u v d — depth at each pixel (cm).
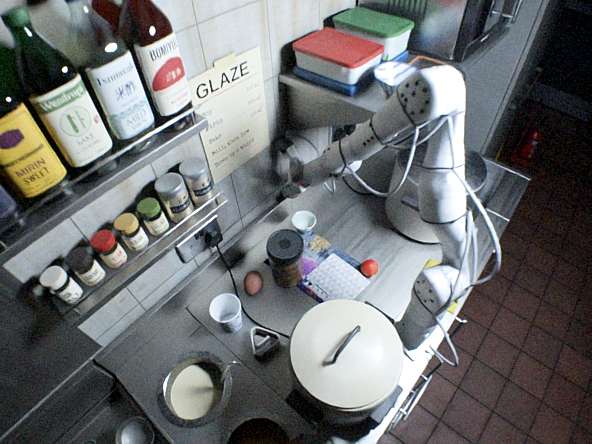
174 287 101.8
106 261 68.6
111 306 84.9
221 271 113.8
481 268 113.8
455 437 152.7
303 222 126.0
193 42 66.2
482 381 168.4
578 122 312.0
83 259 62.9
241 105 85.3
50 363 76.7
